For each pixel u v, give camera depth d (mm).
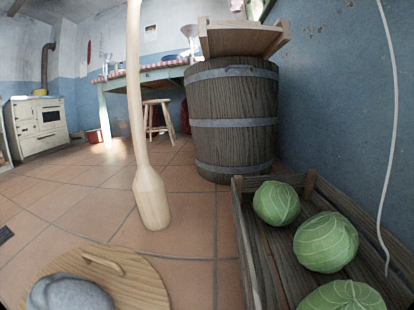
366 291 63
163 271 244
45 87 1464
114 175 746
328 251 155
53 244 240
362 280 123
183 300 183
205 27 286
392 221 141
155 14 1661
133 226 378
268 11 638
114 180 684
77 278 128
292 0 401
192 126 651
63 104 1652
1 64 647
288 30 272
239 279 222
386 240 121
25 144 1021
